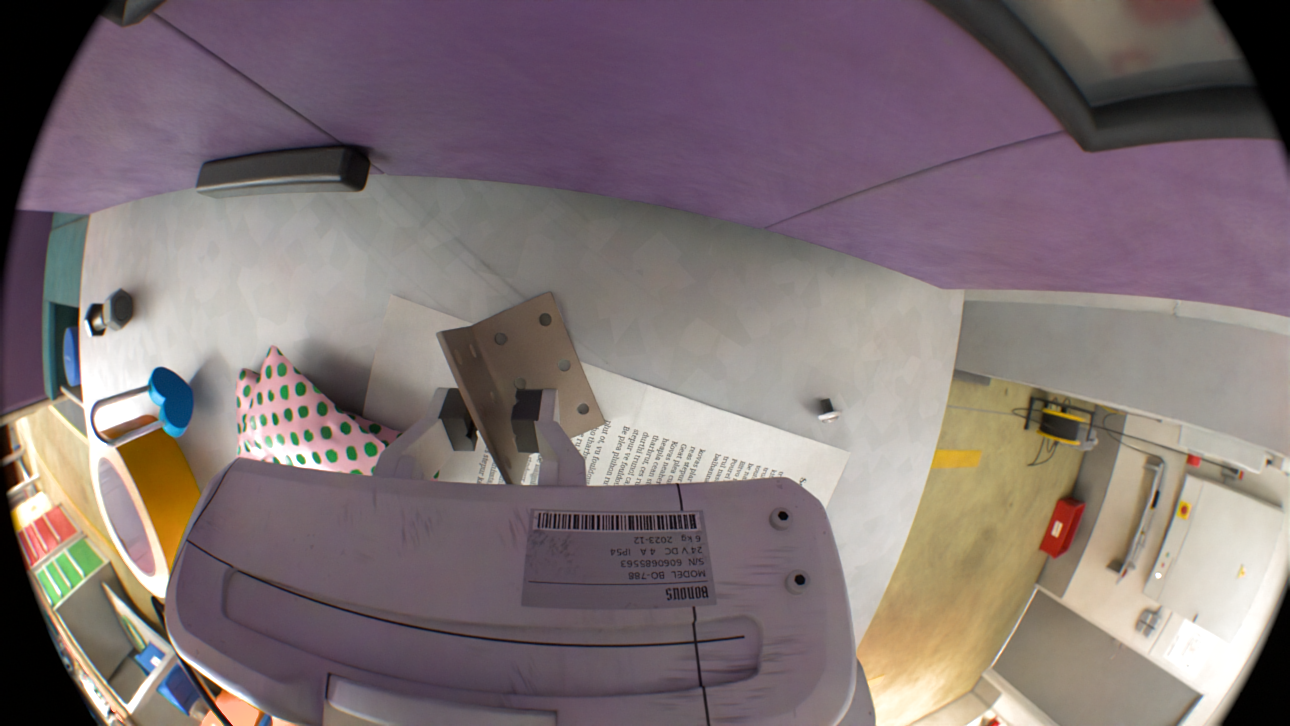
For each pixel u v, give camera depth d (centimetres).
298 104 5.2
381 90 5.5
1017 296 75.3
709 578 8.5
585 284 16.3
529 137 8.4
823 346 18.9
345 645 5.9
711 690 6.5
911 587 147.5
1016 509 161.5
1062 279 8.8
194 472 12.6
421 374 15.4
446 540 8.3
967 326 120.5
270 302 13.2
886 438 20.7
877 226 10.7
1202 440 39.7
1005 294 78.6
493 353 15.6
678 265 17.0
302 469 8.8
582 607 7.7
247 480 7.8
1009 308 101.8
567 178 11.4
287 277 13.3
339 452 12.7
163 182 6.5
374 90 5.5
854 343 19.3
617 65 5.2
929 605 154.9
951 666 181.2
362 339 14.6
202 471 12.8
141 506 7.7
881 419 20.4
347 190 9.0
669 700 6.3
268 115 5.2
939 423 21.6
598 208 15.9
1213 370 28.0
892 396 20.3
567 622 7.4
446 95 6.1
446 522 8.7
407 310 14.9
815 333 18.7
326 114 6.1
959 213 7.7
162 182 6.5
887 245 12.3
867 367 19.7
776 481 10.9
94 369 8.2
